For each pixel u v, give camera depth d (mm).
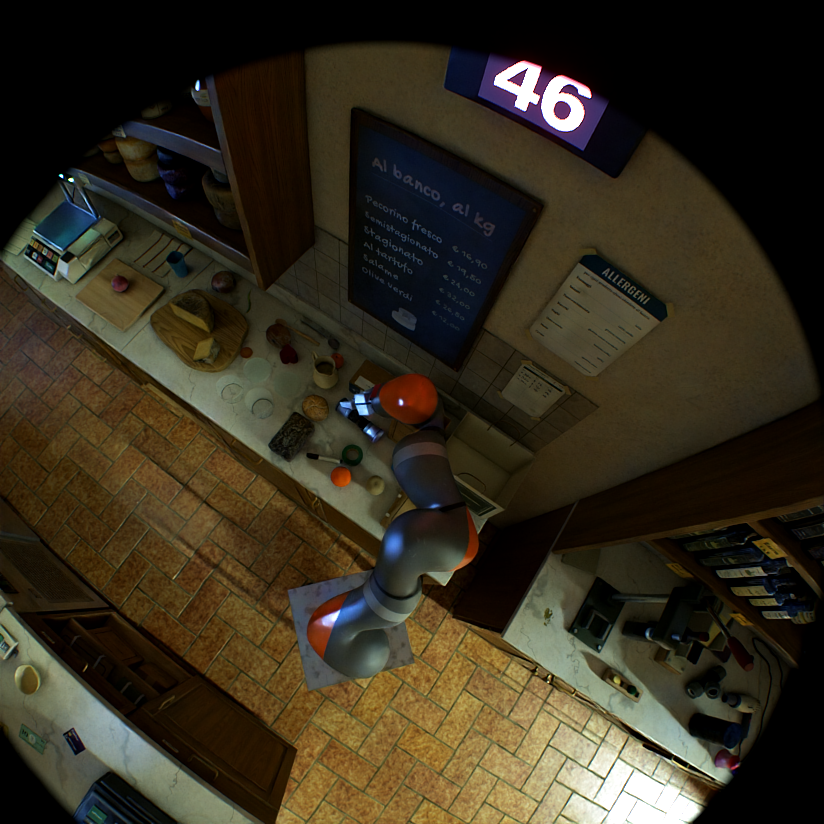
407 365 1481
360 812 1968
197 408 1474
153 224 1659
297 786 1975
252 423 1478
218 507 2280
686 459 990
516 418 1345
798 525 657
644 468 1155
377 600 902
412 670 2169
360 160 824
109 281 1551
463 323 1096
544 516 1809
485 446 1455
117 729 1174
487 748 2104
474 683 2181
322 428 1498
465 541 830
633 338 816
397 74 619
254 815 1225
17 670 1147
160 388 2020
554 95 484
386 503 1453
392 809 1986
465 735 2112
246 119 682
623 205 612
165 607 2126
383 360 1528
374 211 935
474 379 1306
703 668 1412
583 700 1723
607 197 618
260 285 1121
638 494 1125
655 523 958
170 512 2248
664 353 806
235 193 818
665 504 965
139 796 1106
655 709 1361
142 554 2180
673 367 818
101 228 1530
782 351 612
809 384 610
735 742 1168
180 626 2111
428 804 2007
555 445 1350
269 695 2072
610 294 765
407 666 2172
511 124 603
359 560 2283
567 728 2161
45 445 2264
